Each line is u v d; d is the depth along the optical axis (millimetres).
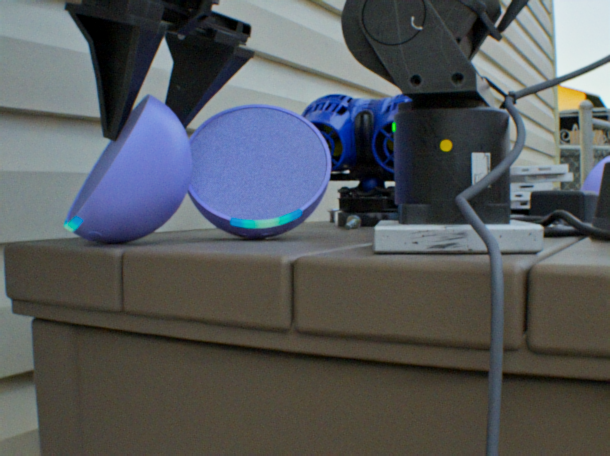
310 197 451
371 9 330
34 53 567
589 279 261
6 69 542
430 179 335
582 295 263
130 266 376
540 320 271
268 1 909
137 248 382
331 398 336
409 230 325
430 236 323
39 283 415
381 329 305
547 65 2919
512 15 365
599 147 4522
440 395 309
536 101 2692
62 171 601
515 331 277
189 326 363
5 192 546
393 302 302
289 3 965
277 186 454
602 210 415
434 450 311
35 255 416
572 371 269
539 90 366
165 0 413
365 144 641
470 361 290
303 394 343
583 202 595
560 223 518
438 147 332
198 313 354
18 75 553
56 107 592
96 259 389
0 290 546
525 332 281
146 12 372
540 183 887
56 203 595
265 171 460
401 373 318
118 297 383
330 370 335
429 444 312
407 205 338
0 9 540
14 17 552
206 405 373
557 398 283
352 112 648
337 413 334
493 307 246
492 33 361
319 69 1030
